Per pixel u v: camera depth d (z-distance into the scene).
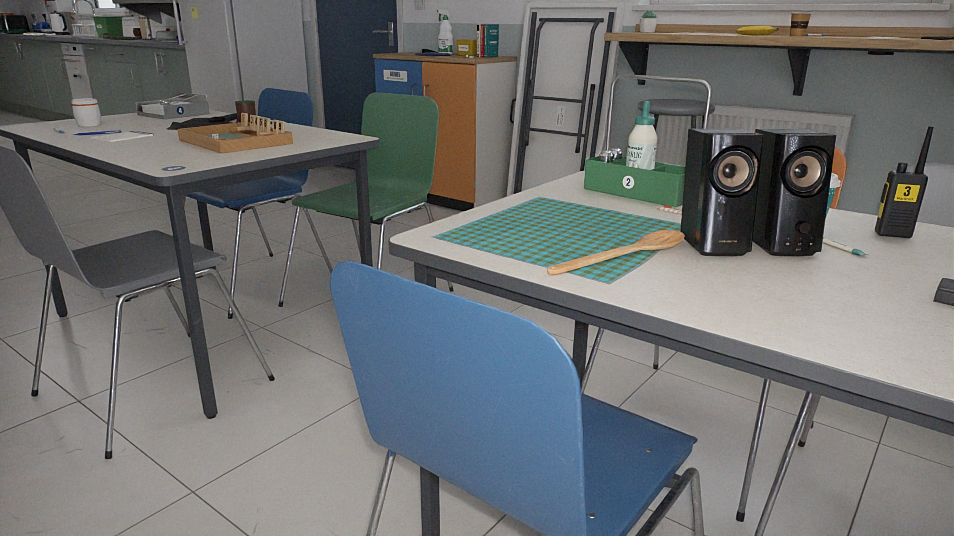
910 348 0.787
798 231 1.064
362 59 4.645
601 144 3.520
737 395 2.060
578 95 3.582
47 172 4.893
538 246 1.124
